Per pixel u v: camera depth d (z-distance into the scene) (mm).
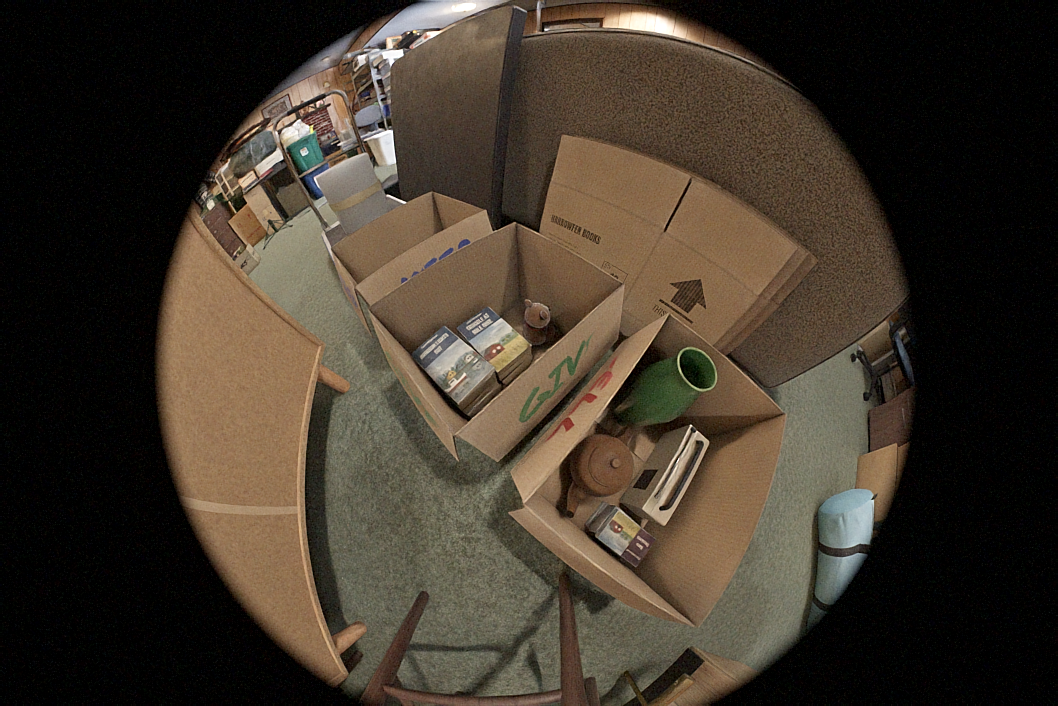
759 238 263
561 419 375
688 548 263
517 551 404
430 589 344
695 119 214
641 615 318
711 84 138
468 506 446
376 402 550
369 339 647
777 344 380
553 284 528
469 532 419
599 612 331
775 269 269
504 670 246
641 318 535
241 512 139
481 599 344
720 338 433
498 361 496
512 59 252
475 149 484
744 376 297
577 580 372
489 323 544
